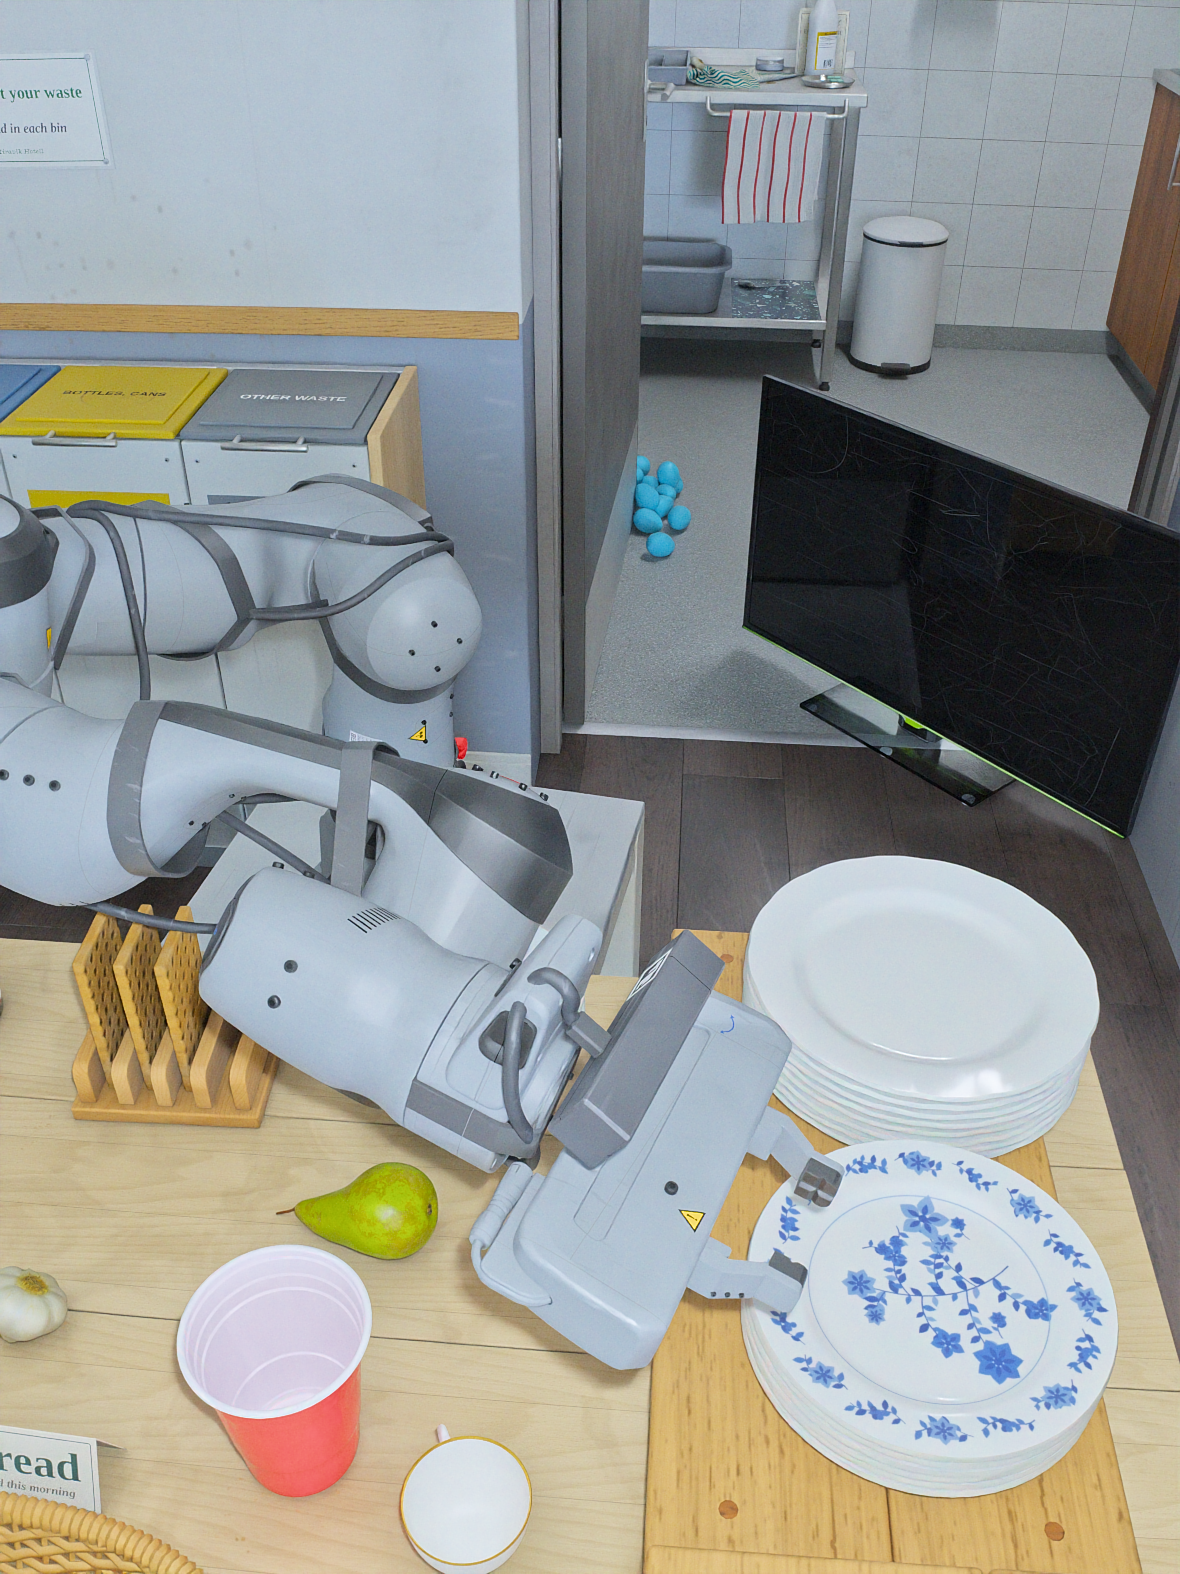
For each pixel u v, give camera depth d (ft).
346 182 6.339
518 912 2.360
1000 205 14.355
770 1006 2.716
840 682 9.455
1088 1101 3.105
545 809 2.401
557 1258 1.826
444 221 6.411
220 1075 3.087
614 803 4.611
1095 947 7.281
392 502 3.582
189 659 3.320
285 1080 3.151
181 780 2.449
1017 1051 2.640
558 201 6.876
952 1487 2.099
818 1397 2.123
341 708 3.623
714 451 12.786
